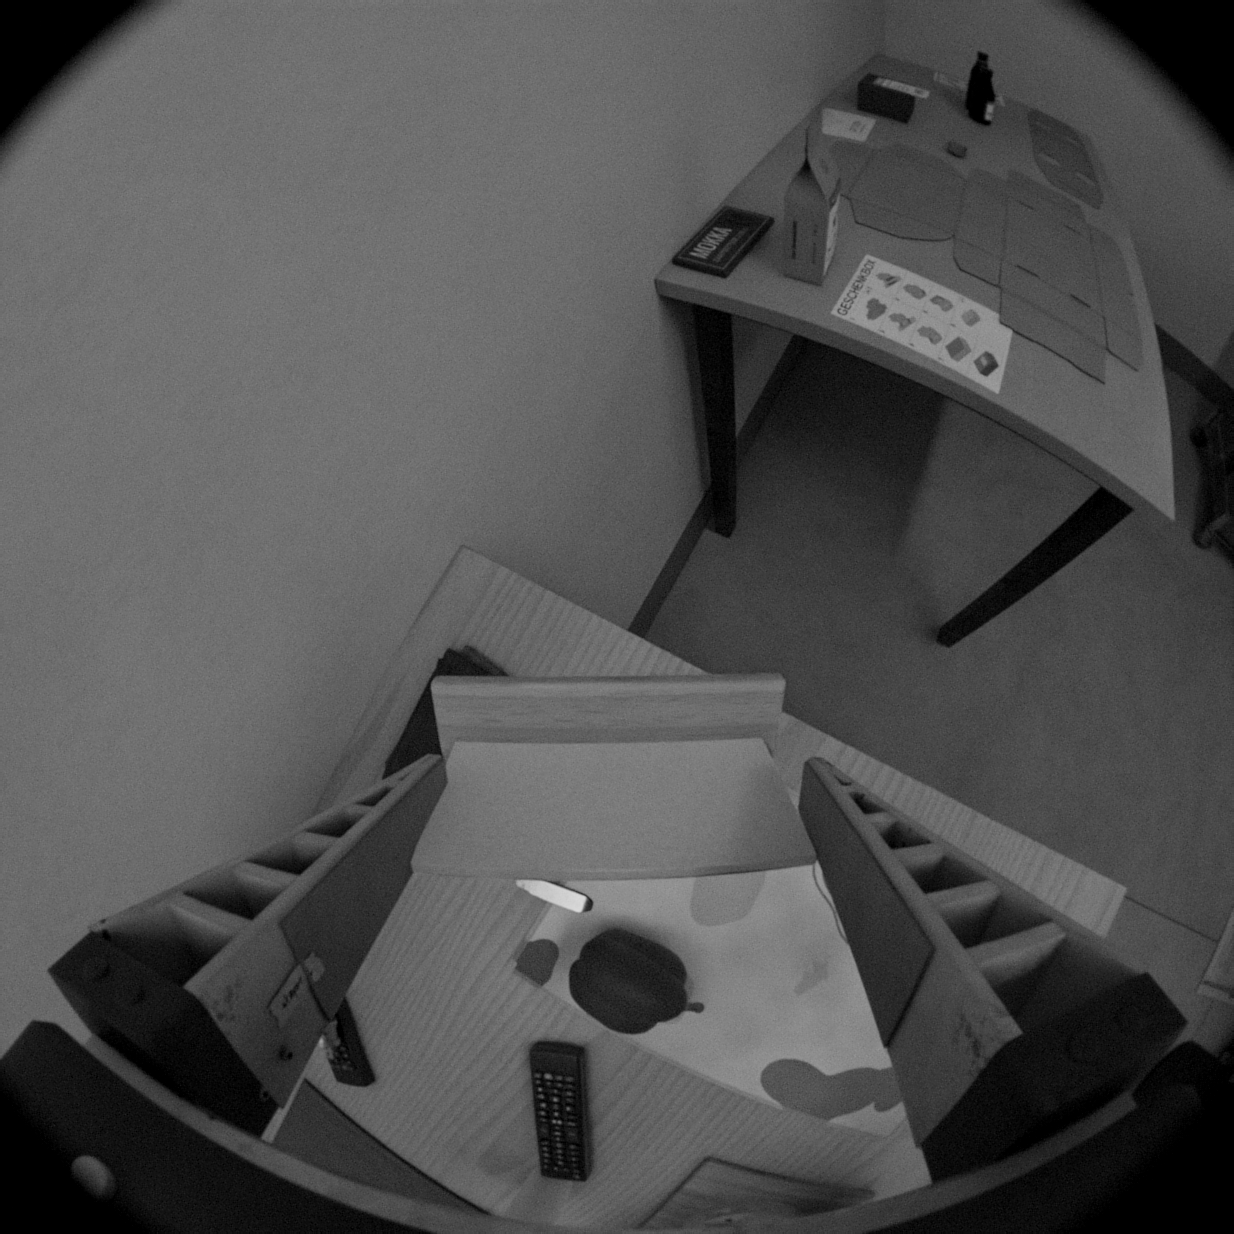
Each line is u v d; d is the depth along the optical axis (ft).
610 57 0.990
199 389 0.731
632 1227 0.927
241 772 1.211
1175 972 2.125
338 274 0.862
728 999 1.167
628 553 3.110
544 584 2.372
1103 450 1.337
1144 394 1.338
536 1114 1.090
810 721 3.801
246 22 0.296
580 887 1.335
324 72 0.507
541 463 1.909
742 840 0.379
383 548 1.407
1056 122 2.015
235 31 0.297
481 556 1.686
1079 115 1.982
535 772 0.461
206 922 0.182
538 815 0.408
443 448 1.434
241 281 0.686
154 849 0.964
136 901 0.916
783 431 4.501
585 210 1.369
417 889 1.425
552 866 0.356
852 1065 1.022
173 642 0.899
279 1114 1.222
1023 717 3.406
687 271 1.891
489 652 1.588
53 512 0.544
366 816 0.317
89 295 0.433
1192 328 2.970
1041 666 3.469
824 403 4.503
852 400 4.457
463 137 0.873
